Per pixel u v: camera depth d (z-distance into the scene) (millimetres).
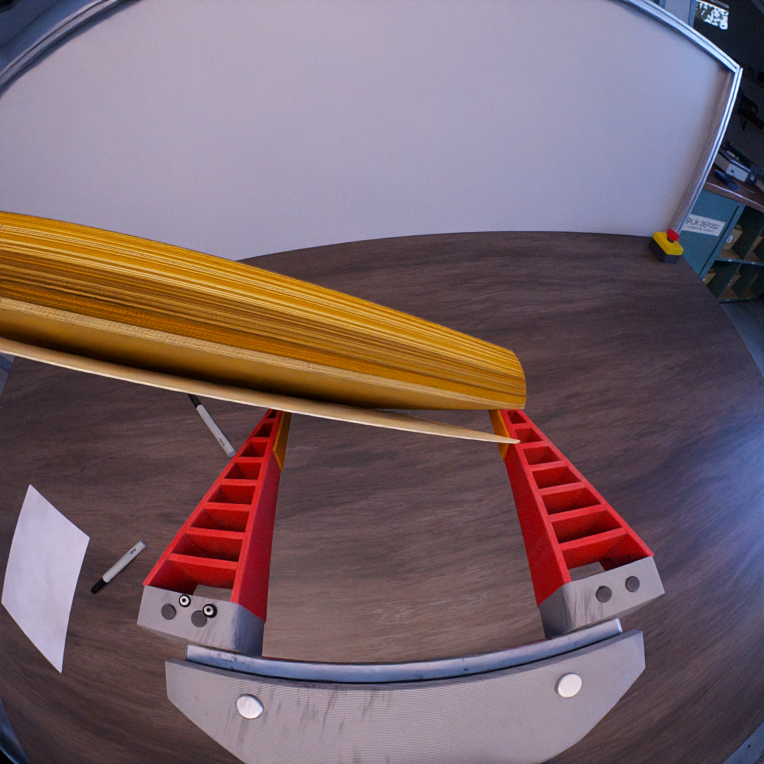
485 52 413
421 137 547
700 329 614
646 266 721
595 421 495
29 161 327
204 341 57
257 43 349
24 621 248
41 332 52
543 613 78
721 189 918
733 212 1054
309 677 59
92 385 519
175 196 533
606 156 594
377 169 590
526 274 672
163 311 52
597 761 198
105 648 278
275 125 480
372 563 392
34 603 278
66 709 175
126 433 472
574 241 750
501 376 102
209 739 232
